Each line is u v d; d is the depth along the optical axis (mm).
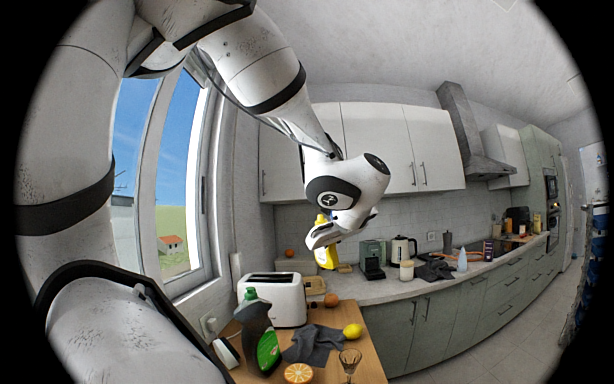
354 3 617
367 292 829
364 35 893
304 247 1398
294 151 1119
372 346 396
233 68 162
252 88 183
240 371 300
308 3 632
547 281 607
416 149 1075
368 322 780
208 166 632
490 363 445
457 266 827
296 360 353
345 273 1174
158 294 79
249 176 974
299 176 1104
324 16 742
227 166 714
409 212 1369
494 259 750
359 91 1487
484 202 1317
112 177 70
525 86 690
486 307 713
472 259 867
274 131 1138
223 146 676
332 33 897
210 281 541
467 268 791
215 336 442
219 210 627
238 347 405
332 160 344
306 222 1413
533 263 680
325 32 888
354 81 1473
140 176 281
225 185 693
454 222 1331
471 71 951
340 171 317
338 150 398
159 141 334
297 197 1095
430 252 1267
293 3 625
